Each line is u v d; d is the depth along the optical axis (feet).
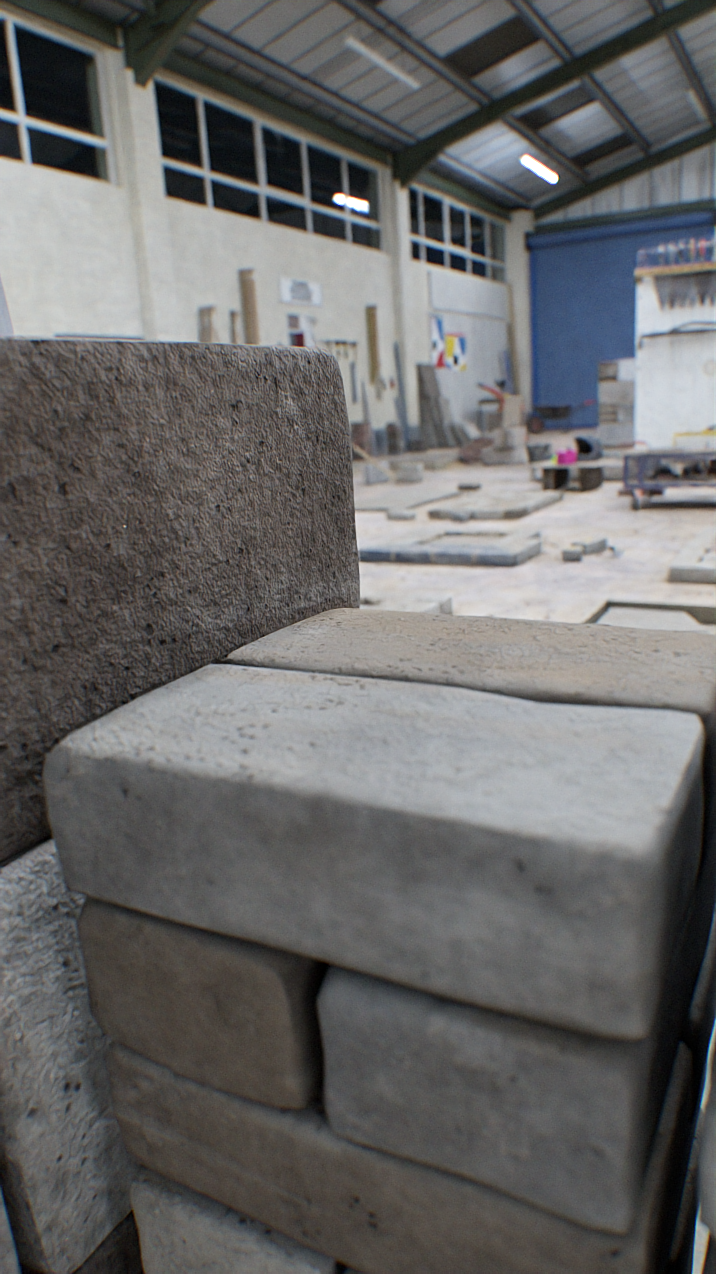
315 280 39.030
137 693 1.363
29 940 1.170
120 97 27.706
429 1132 0.846
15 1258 1.167
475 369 56.404
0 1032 1.134
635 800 0.745
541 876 0.709
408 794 0.789
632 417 30.213
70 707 1.242
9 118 24.617
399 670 1.154
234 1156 1.023
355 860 0.802
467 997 0.790
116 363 1.270
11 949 1.144
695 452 18.127
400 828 0.766
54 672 1.211
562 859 0.694
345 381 42.046
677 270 17.989
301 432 1.722
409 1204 0.896
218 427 1.491
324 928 0.845
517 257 60.950
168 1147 1.087
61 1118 1.241
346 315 41.666
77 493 1.223
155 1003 1.010
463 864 0.744
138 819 0.940
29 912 1.167
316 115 38.597
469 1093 0.806
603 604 9.749
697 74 45.882
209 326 31.969
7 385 1.105
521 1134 0.788
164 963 0.979
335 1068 0.891
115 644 1.313
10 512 1.125
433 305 50.002
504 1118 0.793
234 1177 1.035
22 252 25.066
